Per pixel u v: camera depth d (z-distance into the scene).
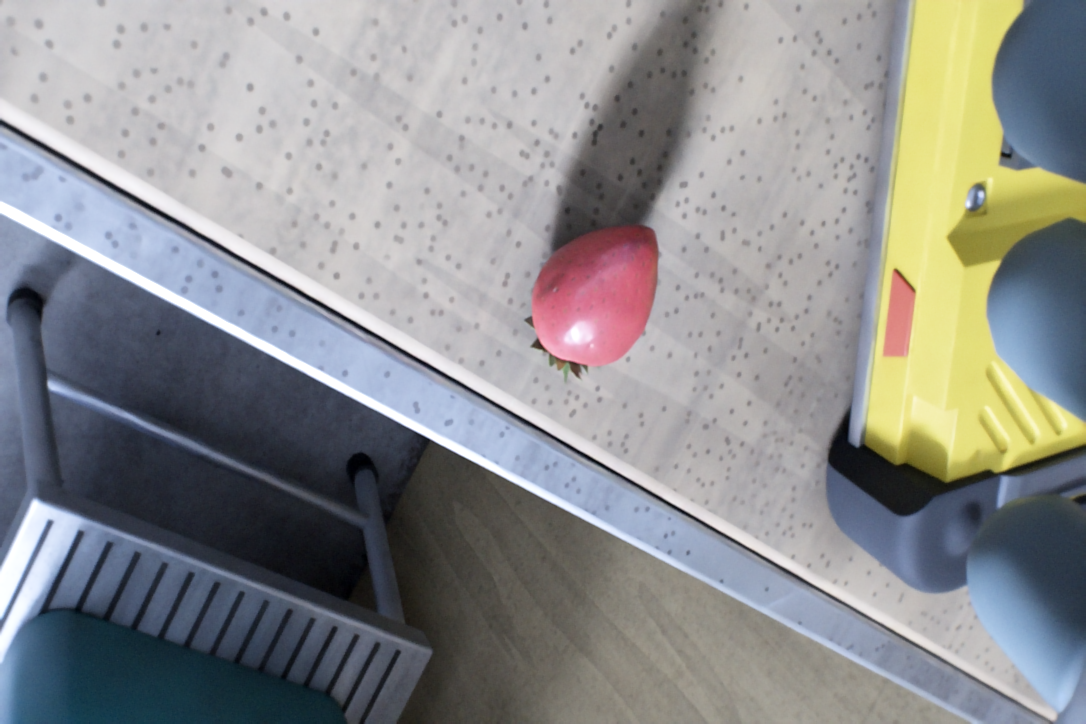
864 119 0.230
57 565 0.739
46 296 0.983
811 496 0.261
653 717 0.791
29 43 0.156
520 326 0.209
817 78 0.221
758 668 0.730
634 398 0.227
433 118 0.187
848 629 0.285
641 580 0.853
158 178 0.170
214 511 1.124
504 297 0.205
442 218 0.194
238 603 0.809
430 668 1.048
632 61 0.201
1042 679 0.157
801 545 0.265
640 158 0.208
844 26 0.220
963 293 0.219
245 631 0.821
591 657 0.868
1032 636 0.158
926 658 0.305
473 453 0.215
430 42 0.183
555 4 0.190
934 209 0.221
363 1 0.175
